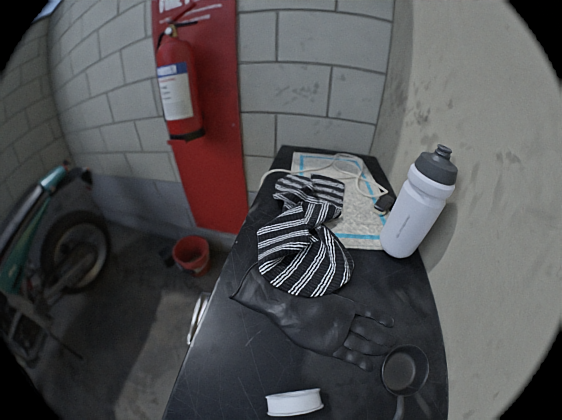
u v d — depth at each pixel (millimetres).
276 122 733
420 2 221
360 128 674
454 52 184
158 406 530
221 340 203
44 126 740
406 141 414
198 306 1010
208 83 650
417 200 226
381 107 599
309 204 383
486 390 60
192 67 528
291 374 173
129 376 616
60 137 934
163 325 912
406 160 413
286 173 527
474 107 173
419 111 343
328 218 349
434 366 152
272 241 324
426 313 217
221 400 143
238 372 173
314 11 441
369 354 185
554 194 55
